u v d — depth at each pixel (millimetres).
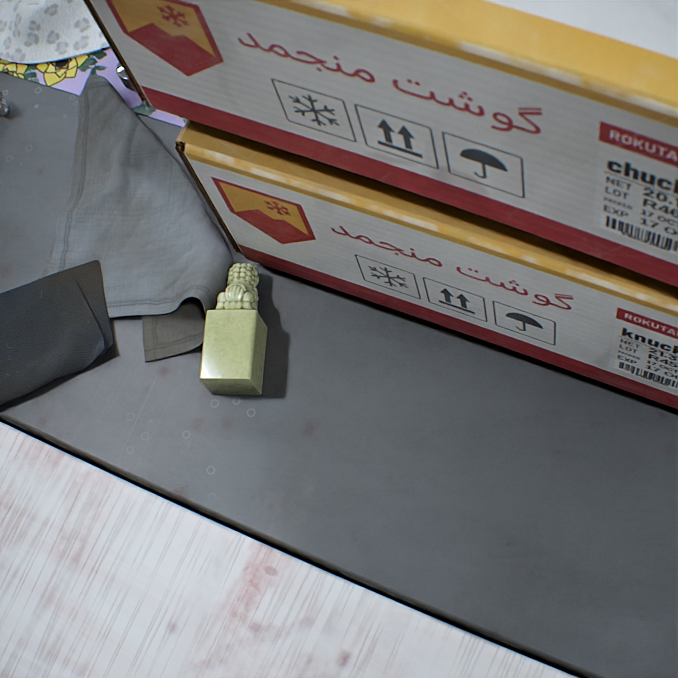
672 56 412
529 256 578
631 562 679
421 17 437
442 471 720
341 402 748
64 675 715
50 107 875
